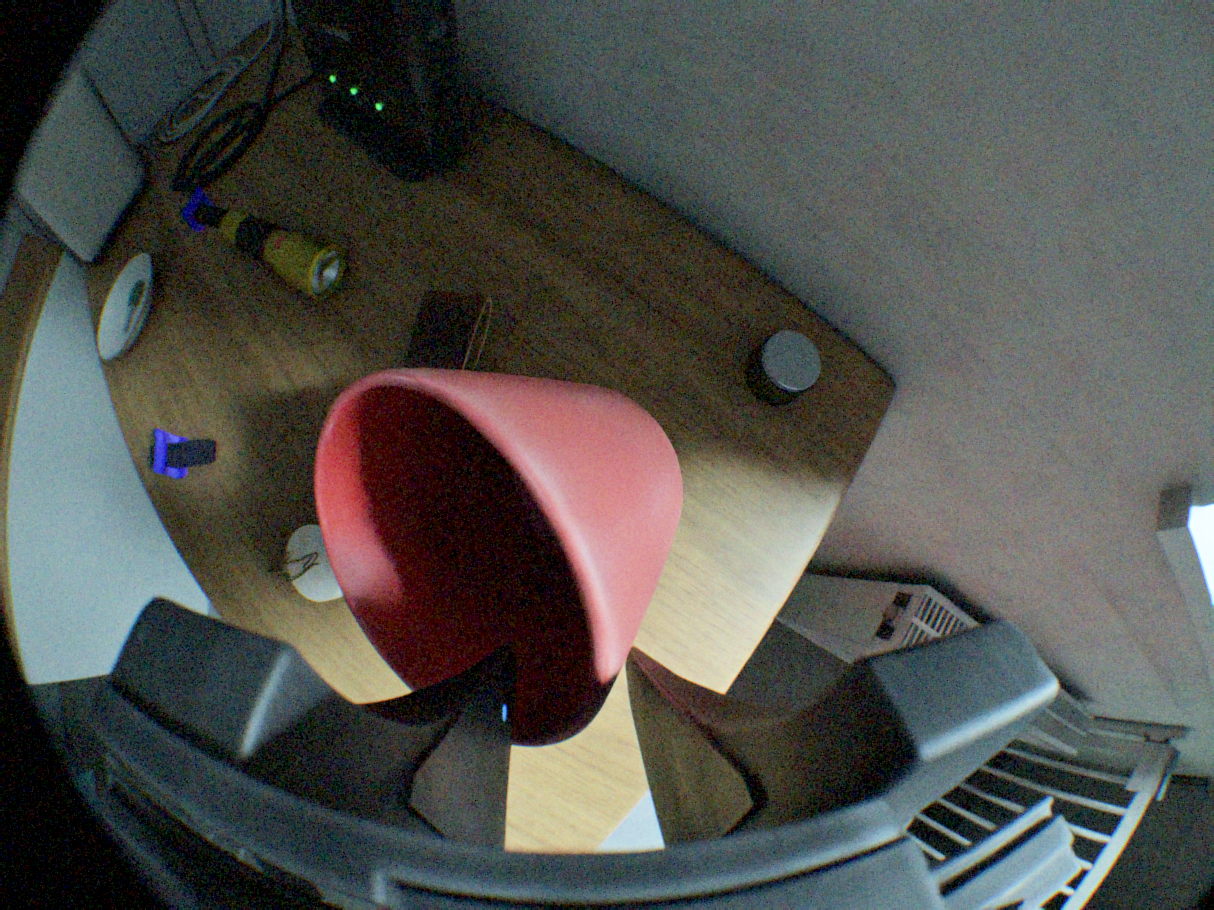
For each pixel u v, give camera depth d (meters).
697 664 0.230
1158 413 0.160
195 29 0.317
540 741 0.099
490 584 0.166
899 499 0.441
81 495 0.264
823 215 0.232
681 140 0.242
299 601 0.187
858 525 0.563
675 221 0.289
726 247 0.295
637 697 0.109
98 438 0.320
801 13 0.138
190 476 0.179
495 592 0.165
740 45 0.168
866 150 0.182
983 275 0.194
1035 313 0.187
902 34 0.123
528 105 0.276
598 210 0.279
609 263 0.272
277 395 0.209
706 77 0.194
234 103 0.233
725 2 0.150
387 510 0.141
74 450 0.247
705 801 0.057
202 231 0.208
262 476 0.196
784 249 0.272
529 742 0.101
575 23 0.195
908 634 0.491
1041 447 0.252
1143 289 0.128
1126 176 0.101
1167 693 0.330
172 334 0.189
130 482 0.424
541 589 0.176
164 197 0.197
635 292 0.271
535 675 0.130
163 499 0.167
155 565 0.495
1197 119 0.056
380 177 0.253
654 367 0.263
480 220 0.261
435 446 0.153
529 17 0.201
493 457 0.184
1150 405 0.162
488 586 0.165
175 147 0.206
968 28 0.103
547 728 0.100
